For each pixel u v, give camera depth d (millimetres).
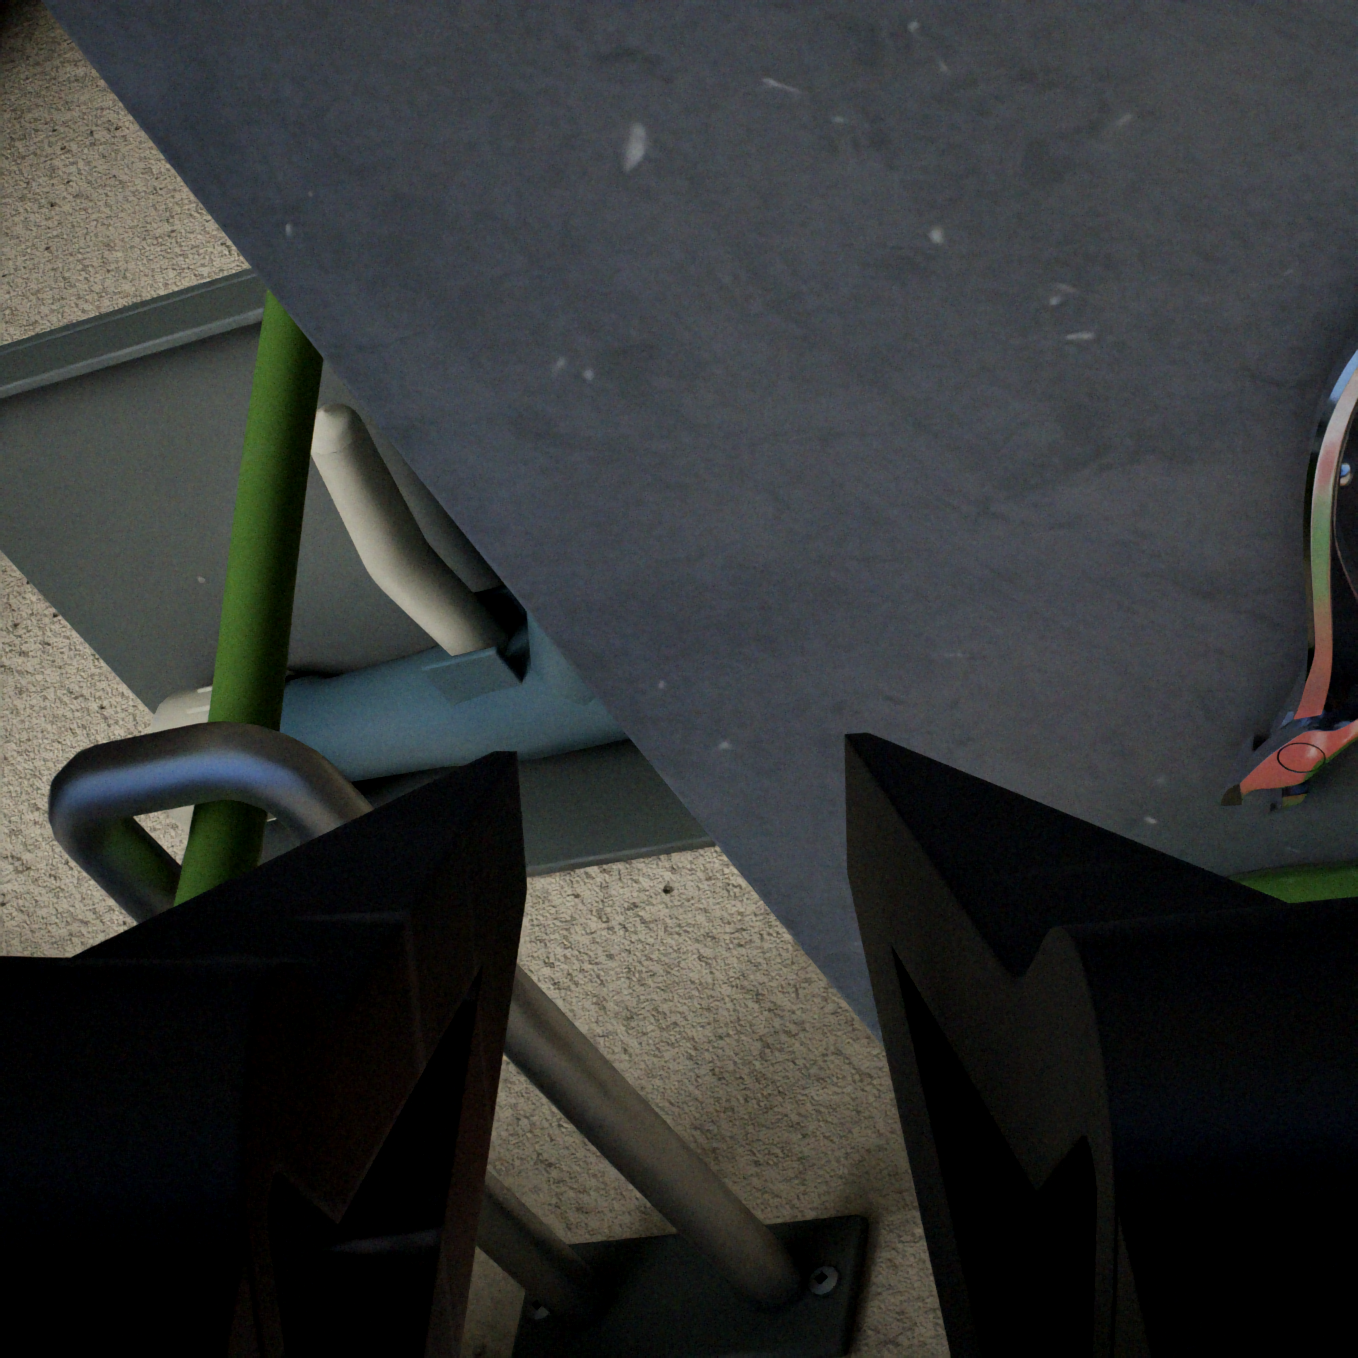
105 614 875
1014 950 158
